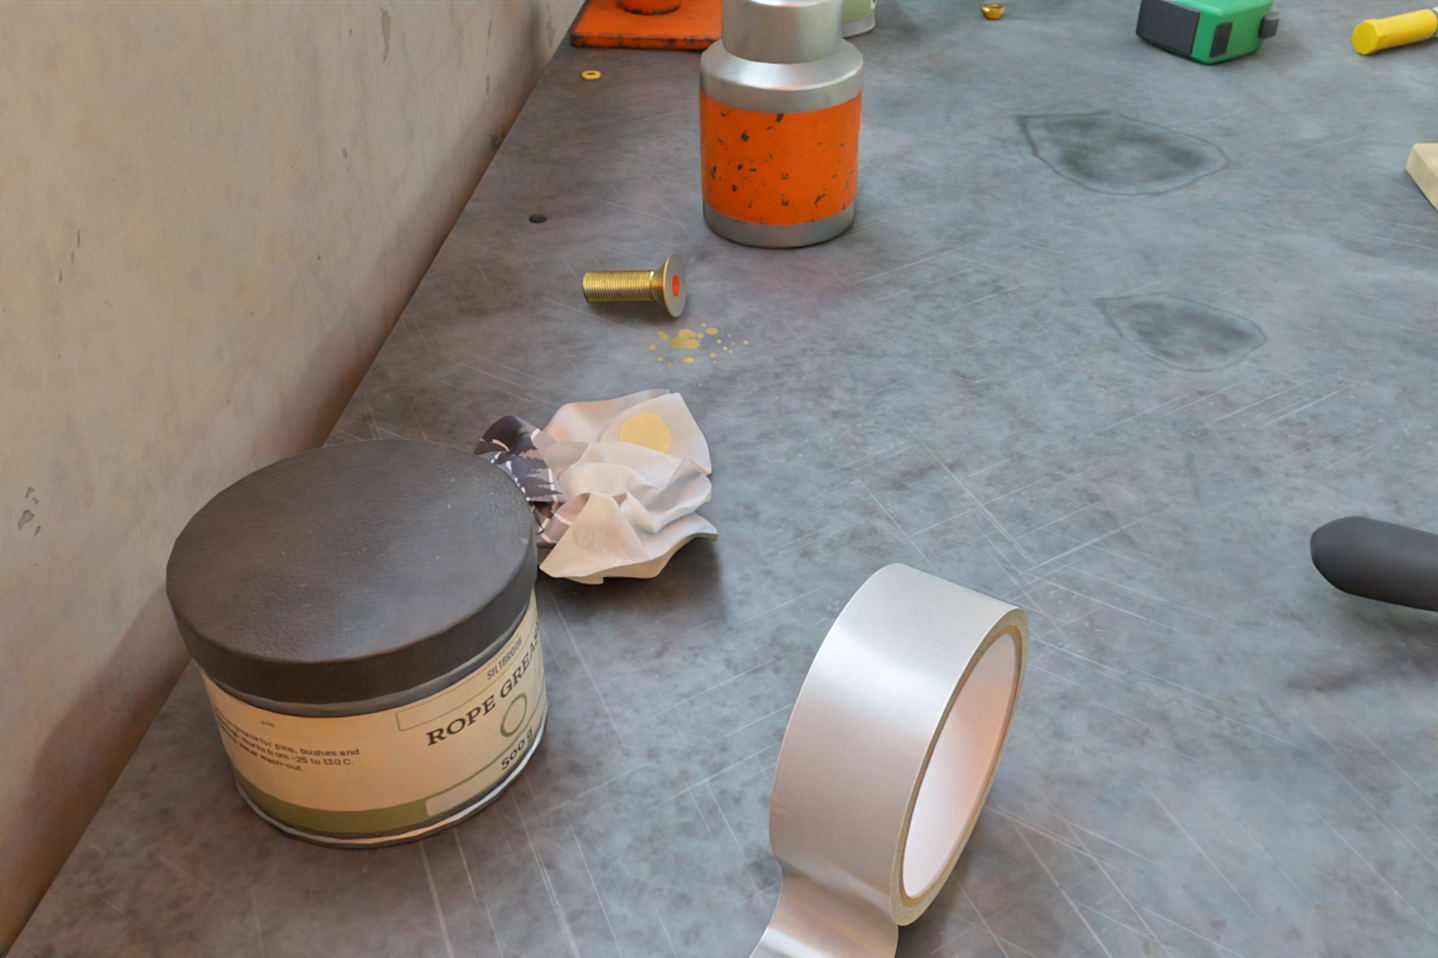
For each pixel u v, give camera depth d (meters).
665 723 0.453
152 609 0.534
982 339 0.653
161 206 0.525
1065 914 0.394
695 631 0.489
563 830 0.418
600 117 0.884
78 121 0.470
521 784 0.433
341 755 0.390
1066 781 0.433
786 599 0.503
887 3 1.061
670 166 0.821
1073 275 0.703
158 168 0.522
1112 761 0.439
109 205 0.490
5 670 0.446
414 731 0.391
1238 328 0.658
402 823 0.410
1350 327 0.657
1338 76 0.916
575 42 0.987
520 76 1.048
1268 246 0.725
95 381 0.486
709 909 0.395
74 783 0.489
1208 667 0.473
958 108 0.888
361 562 0.398
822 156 0.705
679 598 0.504
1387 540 0.476
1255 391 0.613
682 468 0.535
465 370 0.635
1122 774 0.435
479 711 0.403
